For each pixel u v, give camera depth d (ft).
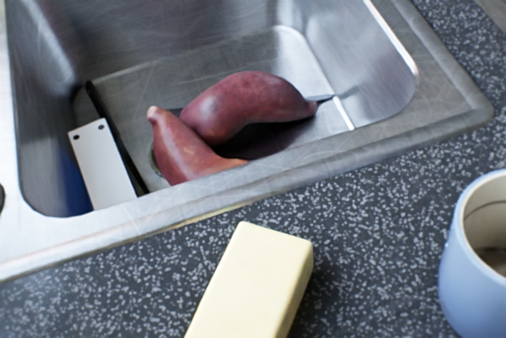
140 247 1.533
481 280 1.071
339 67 2.423
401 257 1.427
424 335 1.309
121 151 2.494
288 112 2.382
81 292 1.477
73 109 2.686
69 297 1.473
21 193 1.682
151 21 2.669
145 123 2.597
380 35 1.950
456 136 1.619
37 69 2.331
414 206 1.506
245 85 2.306
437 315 1.332
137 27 2.670
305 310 1.377
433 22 1.897
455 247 1.121
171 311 1.417
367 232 1.478
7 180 1.713
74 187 2.245
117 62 2.769
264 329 1.239
